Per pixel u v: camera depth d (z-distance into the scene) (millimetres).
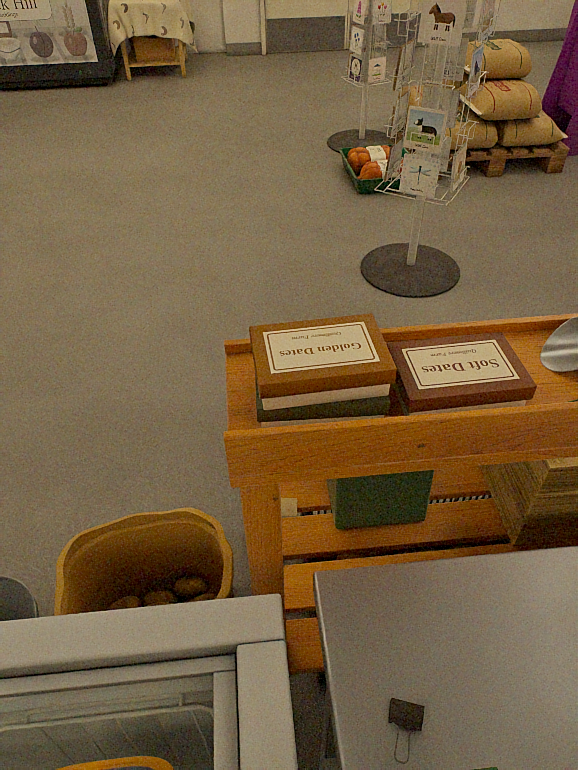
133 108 4621
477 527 1297
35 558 1706
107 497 1861
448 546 1657
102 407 2161
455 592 663
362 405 686
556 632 628
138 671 646
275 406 677
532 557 694
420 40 2050
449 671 601
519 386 701
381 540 1278
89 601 1471
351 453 657
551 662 605
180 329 2500
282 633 653
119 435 2057
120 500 1852
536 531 1224
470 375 716
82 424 2099
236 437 619
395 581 675
